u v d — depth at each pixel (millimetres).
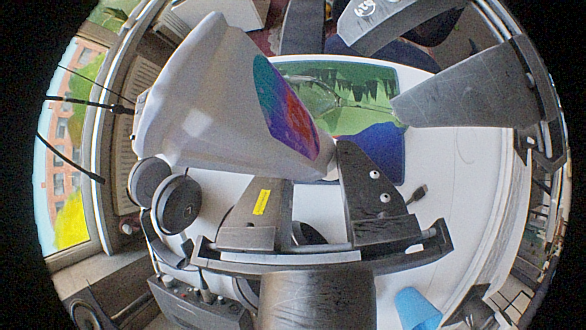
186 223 214
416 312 162
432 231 73
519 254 410
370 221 74
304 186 240
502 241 167
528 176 168
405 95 53
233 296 269
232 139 52
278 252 80
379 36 54
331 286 52
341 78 220
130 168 675
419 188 217
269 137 63
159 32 626
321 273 55
